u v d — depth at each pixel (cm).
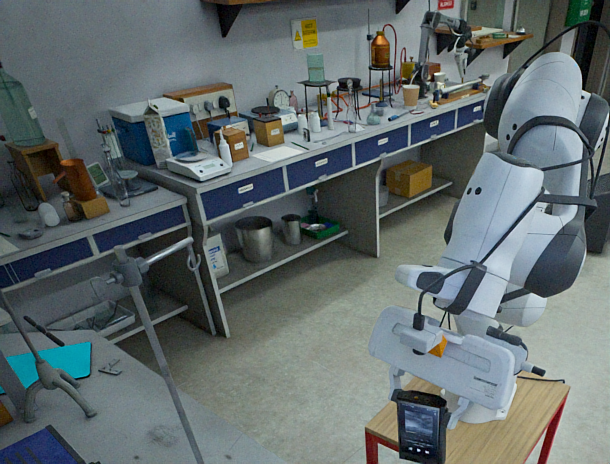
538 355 268.3
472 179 59.0
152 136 226.1
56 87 220.5
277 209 338.0
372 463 137.8
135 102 246.2
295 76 305.2
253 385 248.8
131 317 260.9
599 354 269.4
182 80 258.0
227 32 260.8
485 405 62.7
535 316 106.5
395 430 128.8
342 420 231.7
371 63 305.8
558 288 67.8
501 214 57.3
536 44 521.2
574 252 64.9
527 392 139.8
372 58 299.0
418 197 392.0
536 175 57.5
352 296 309.3
